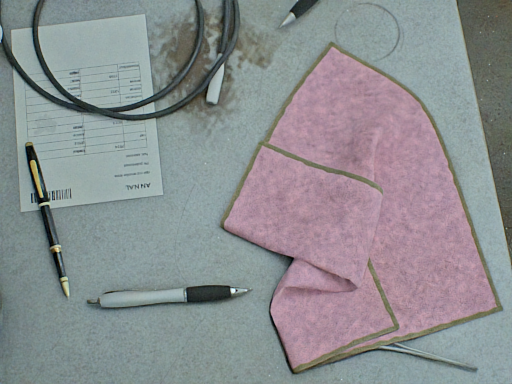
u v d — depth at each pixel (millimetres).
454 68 964
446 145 940
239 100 955
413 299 893
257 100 955
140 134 945
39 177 921
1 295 868
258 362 880
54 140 944
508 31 1927
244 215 915
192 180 931
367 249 891
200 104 954
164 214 922
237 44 973
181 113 952
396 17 981
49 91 959
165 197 927
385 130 929
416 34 975
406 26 978
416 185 924
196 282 902
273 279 903
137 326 891
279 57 969
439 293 895
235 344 885
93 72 964
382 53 969
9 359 882
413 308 891
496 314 891
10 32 979
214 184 930
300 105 951
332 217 903
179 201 925
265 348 884
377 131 919
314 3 977
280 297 890
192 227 918
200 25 972
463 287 897
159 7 986
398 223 914
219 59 951
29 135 945
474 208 921
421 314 889
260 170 929
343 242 891
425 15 981
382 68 964
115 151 940
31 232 917
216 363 880
